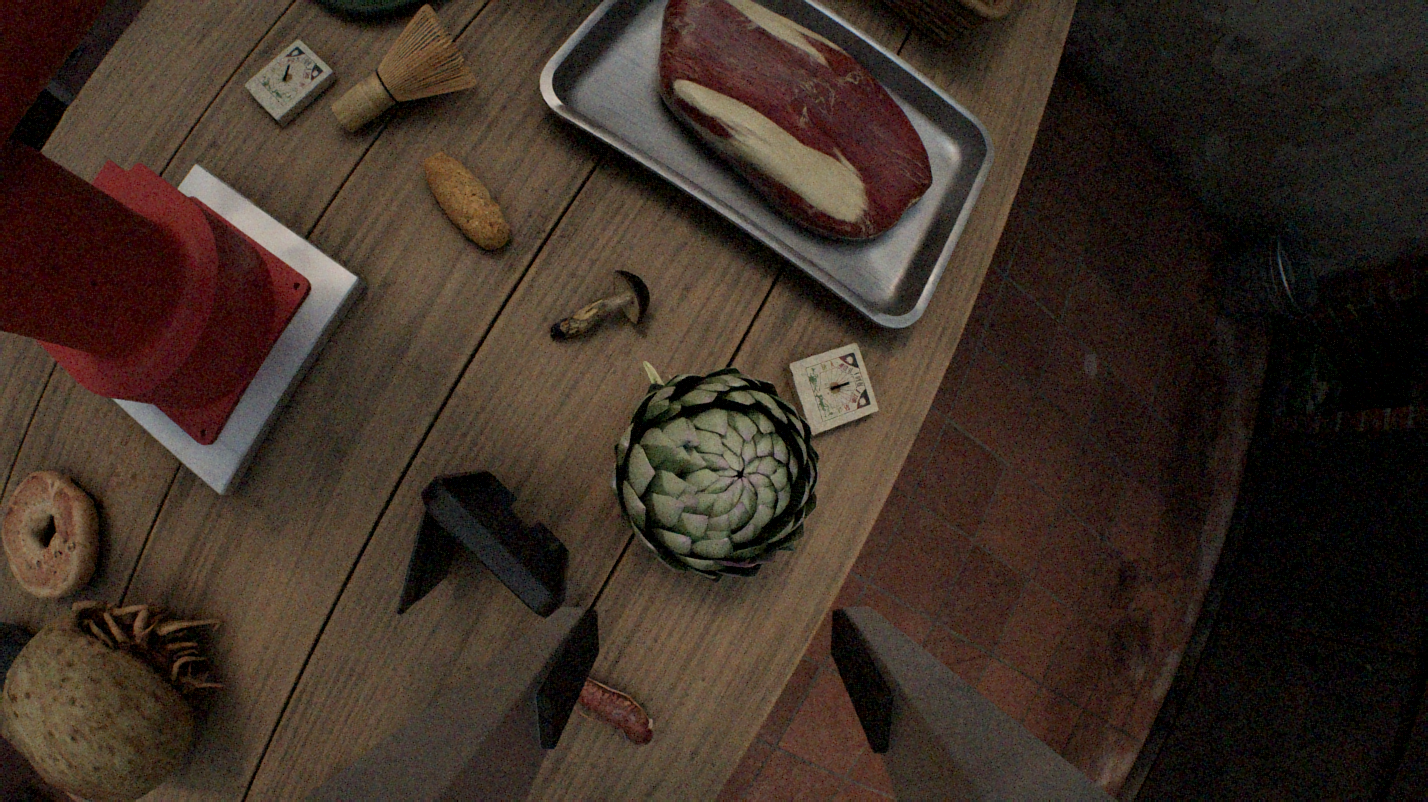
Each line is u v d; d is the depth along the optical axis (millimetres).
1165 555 1306
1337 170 944
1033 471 1252
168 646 312
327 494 365
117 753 244
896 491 1205
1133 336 1312
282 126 367
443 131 382
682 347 396
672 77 366
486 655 373
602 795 379
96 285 206
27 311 178
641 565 388
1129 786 1248
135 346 257
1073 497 1266
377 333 372
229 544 355
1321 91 829
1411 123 683
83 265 194
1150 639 1293
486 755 55
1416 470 811
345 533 365
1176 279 1348
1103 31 1155
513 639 376
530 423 382
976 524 1227
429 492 233
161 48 355
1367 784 658
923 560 1208
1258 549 1213
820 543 403
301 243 351
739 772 1145
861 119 381
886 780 1183
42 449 336
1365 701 750
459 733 56
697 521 258
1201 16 927
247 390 344
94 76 346
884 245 414
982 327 1247
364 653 364
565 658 83
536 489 381
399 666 366
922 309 386
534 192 388
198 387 301
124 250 218
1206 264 1373
